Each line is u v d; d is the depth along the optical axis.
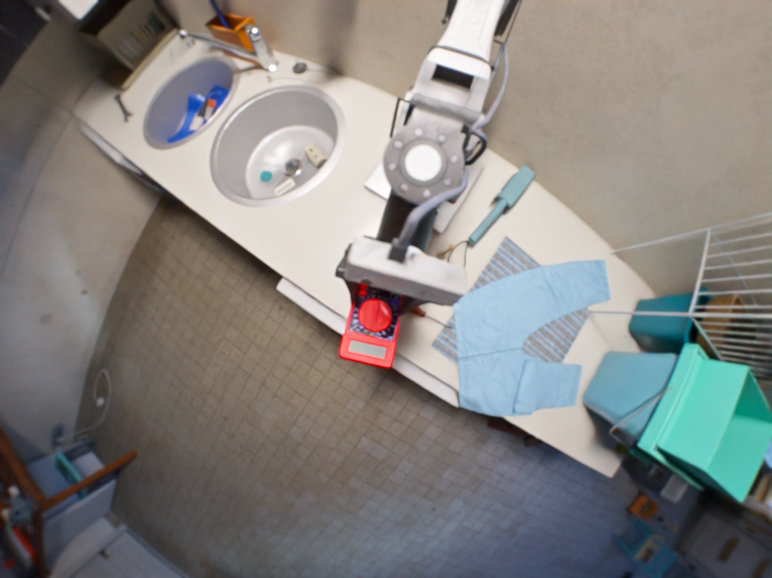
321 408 1.445
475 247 0.574
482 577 1.385
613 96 0.270
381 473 1.429
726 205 0.243
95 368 1.411
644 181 0.351
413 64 0.456
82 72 0.541
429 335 0.567
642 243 0.477
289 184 0.738
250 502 1.413
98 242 1.094
